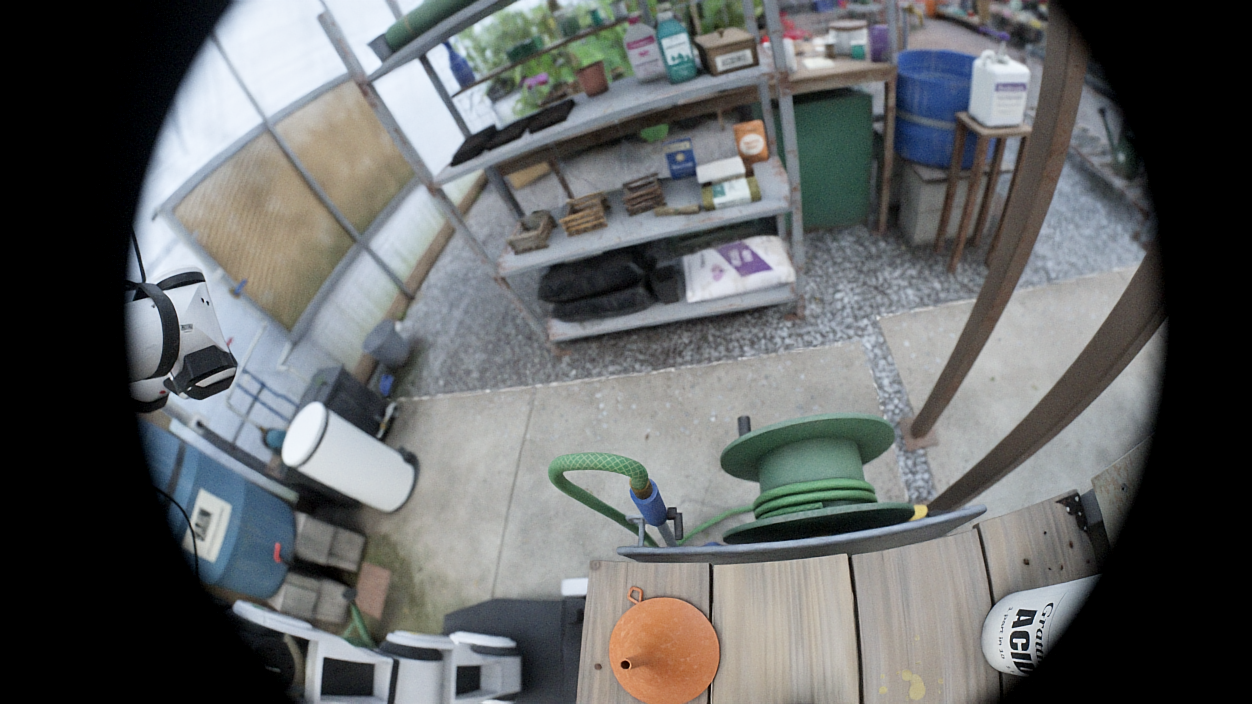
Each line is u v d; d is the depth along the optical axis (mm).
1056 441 848
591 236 1405
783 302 1501
